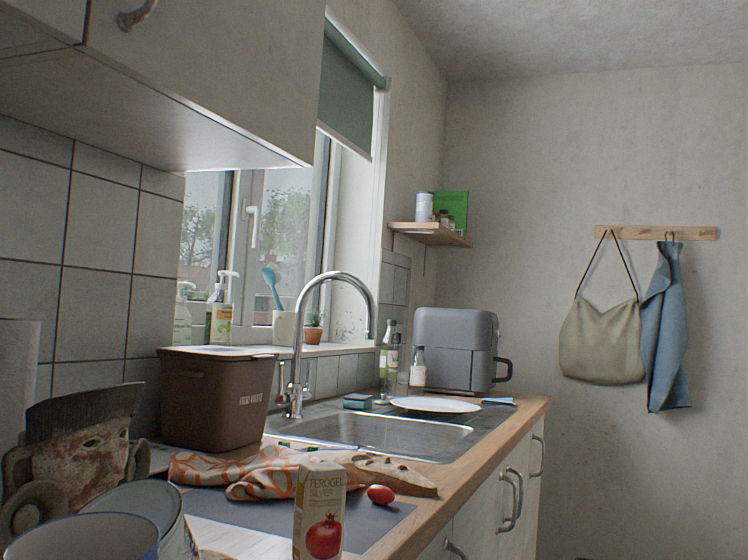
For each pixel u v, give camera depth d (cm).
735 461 241.8
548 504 267.3
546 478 268.4
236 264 173.0
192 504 79.5
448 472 106.0
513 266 280.5
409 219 253.6
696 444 247.6
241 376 110.3
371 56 210.6
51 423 59.6
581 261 269.7
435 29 244.5
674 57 252.2
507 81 287.6
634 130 265.2
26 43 59.9
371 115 224.1
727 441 243.5
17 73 68.4
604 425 261.2
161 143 96.1
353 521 77.5
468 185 291.1
